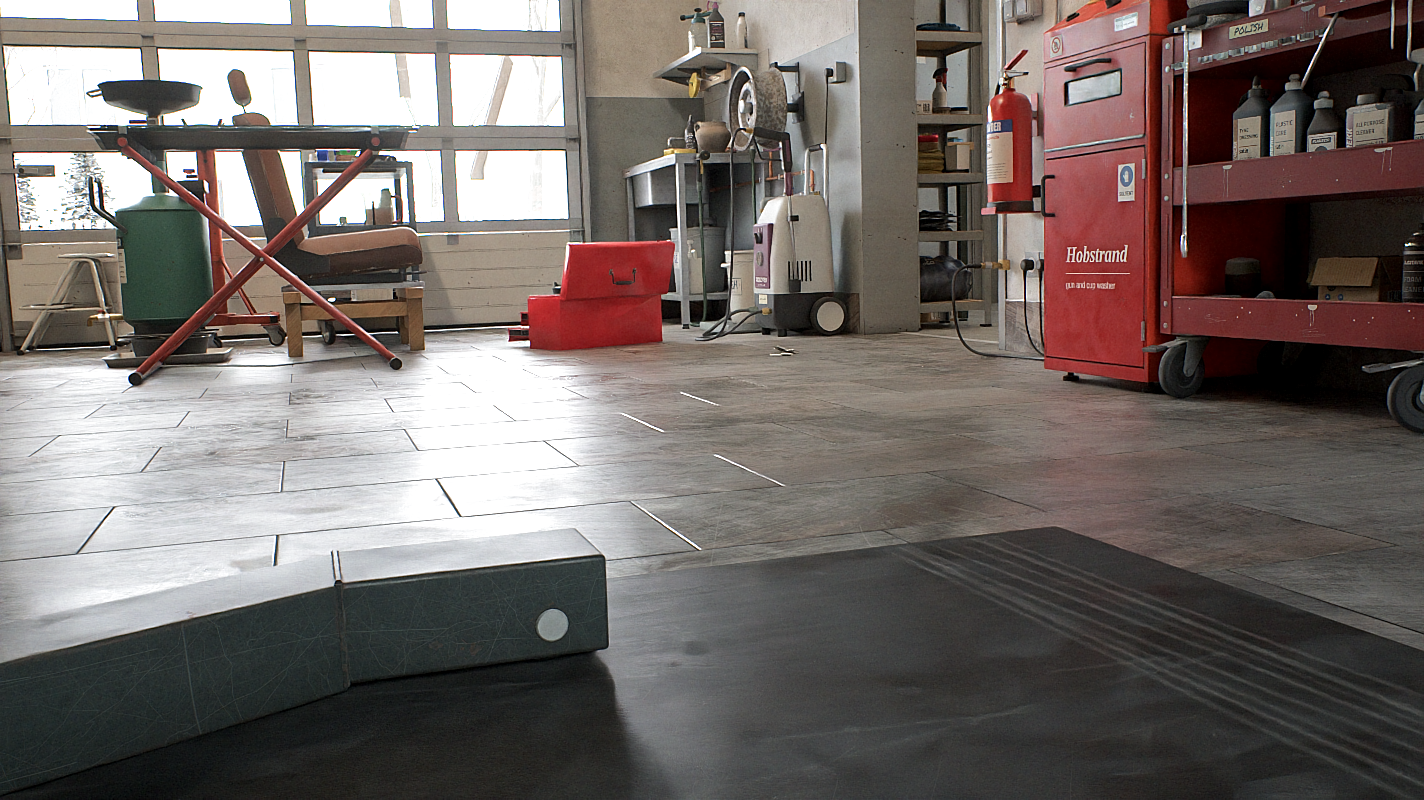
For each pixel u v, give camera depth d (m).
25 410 3.390
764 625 1.134
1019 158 3.951
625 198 7.196
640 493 1.899
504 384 3.679
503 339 5.862
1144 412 2.620
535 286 7.024
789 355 4.372
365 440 2.583
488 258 6.923
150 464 2.349
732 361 4.223
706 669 1.018
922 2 7.809
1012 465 2.038
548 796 0.786
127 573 1.494
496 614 1.013
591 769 0.826
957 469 2.017
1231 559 1.391
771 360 4.212
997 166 3.973
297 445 2.541
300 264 5.110
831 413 2.769
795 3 5.862
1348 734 0.842
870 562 1.351
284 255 5.086
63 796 0.809
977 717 0.895
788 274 5.327
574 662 1.047
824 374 3.665
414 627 0.993
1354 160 2.317
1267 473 1.895
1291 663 0.986
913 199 5.377
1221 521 1.581
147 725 0.868
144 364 4.111
